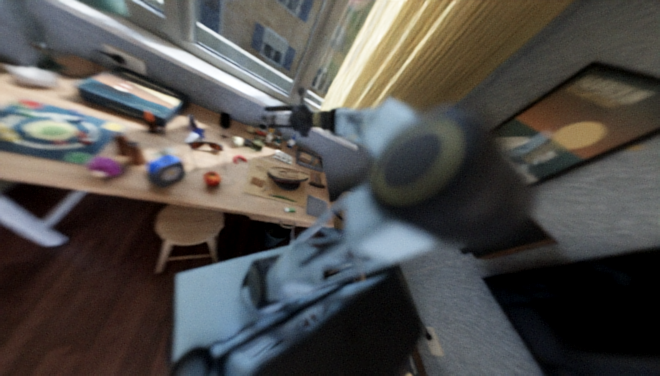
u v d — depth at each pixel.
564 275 0.654
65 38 0.712
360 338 0.228
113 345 0.773
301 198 0.982
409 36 0.803
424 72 0.945
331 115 0.533
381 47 0.842
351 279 1.182
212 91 0.941
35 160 0.486
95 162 0.516
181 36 0.789
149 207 1.148
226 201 0.727
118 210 1.054
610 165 0.665
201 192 0.691
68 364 0.693
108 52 0.743
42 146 0.509
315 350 0.192
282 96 1.077
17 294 0.721
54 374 0.667
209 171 0.706
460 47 0.871
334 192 1.921
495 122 1.018
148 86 0.789
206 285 0.466
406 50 0.850
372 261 0.243
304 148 1.350
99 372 0.718
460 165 0.107
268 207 0.825
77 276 0.829
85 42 0.729
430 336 1.005
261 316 0.492
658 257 0.522
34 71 0.584
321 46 0.881
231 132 0.992
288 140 1.268
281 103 1.085
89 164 0.513
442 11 0.755
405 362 0.243
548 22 0.839
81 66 0.728
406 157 0.146
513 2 0.768
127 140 0.589
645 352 0.506
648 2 0.679
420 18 0.764
